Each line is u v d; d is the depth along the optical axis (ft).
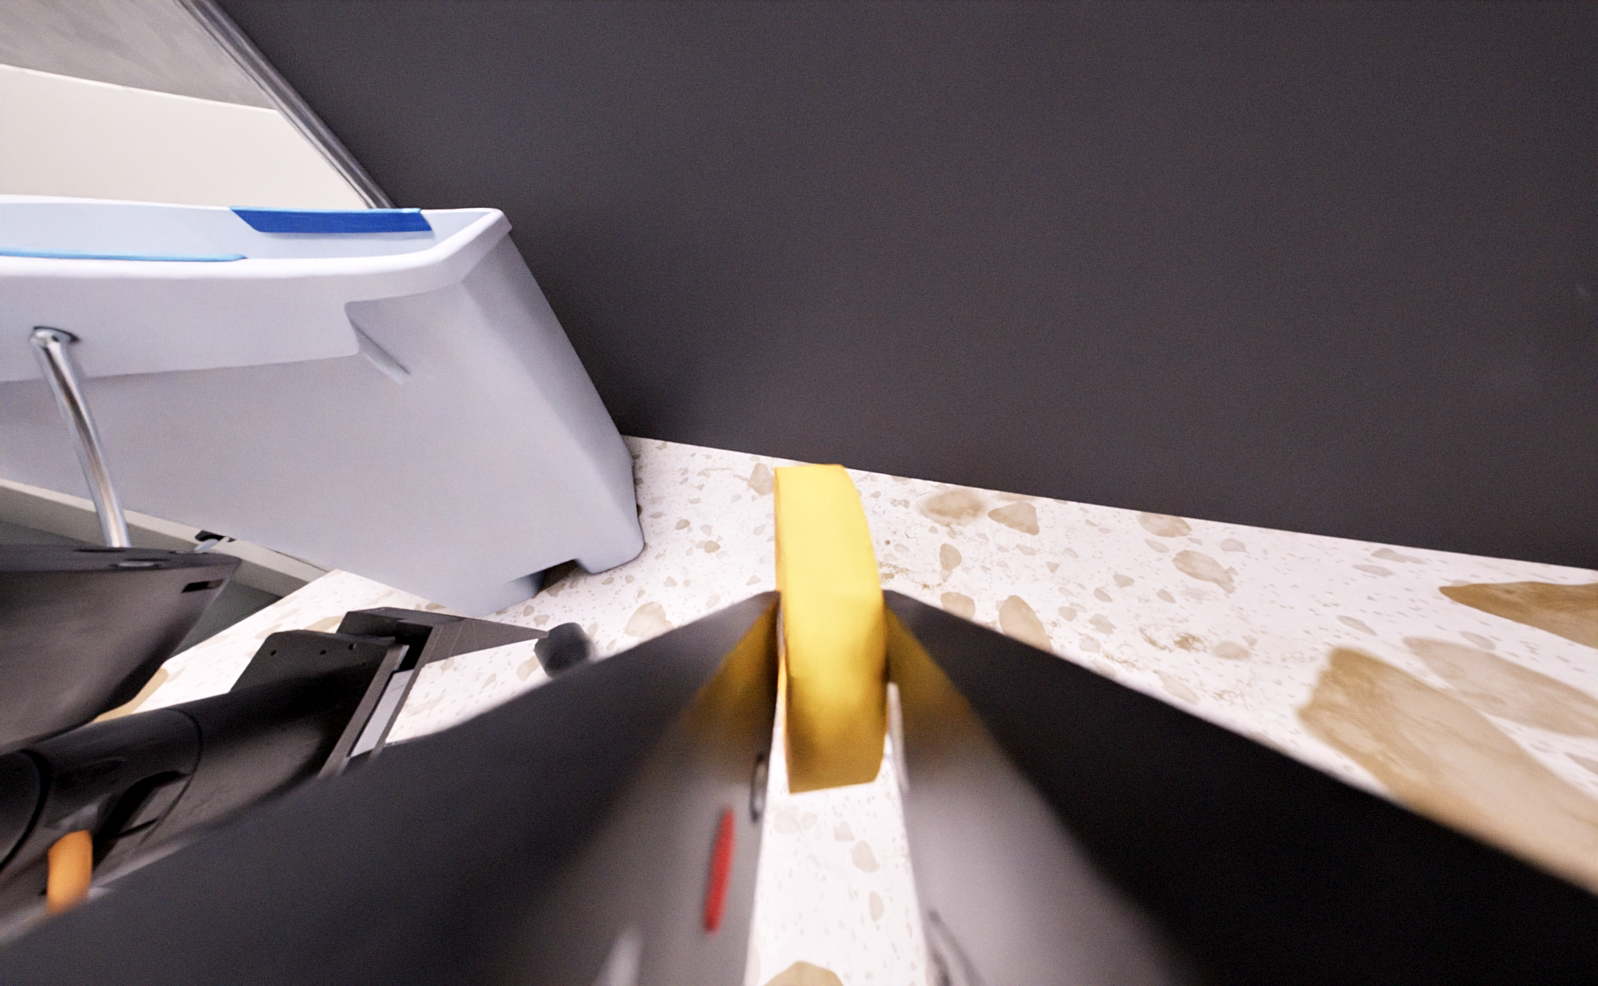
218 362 0.744
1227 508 1.374
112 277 0.673
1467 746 0.987
